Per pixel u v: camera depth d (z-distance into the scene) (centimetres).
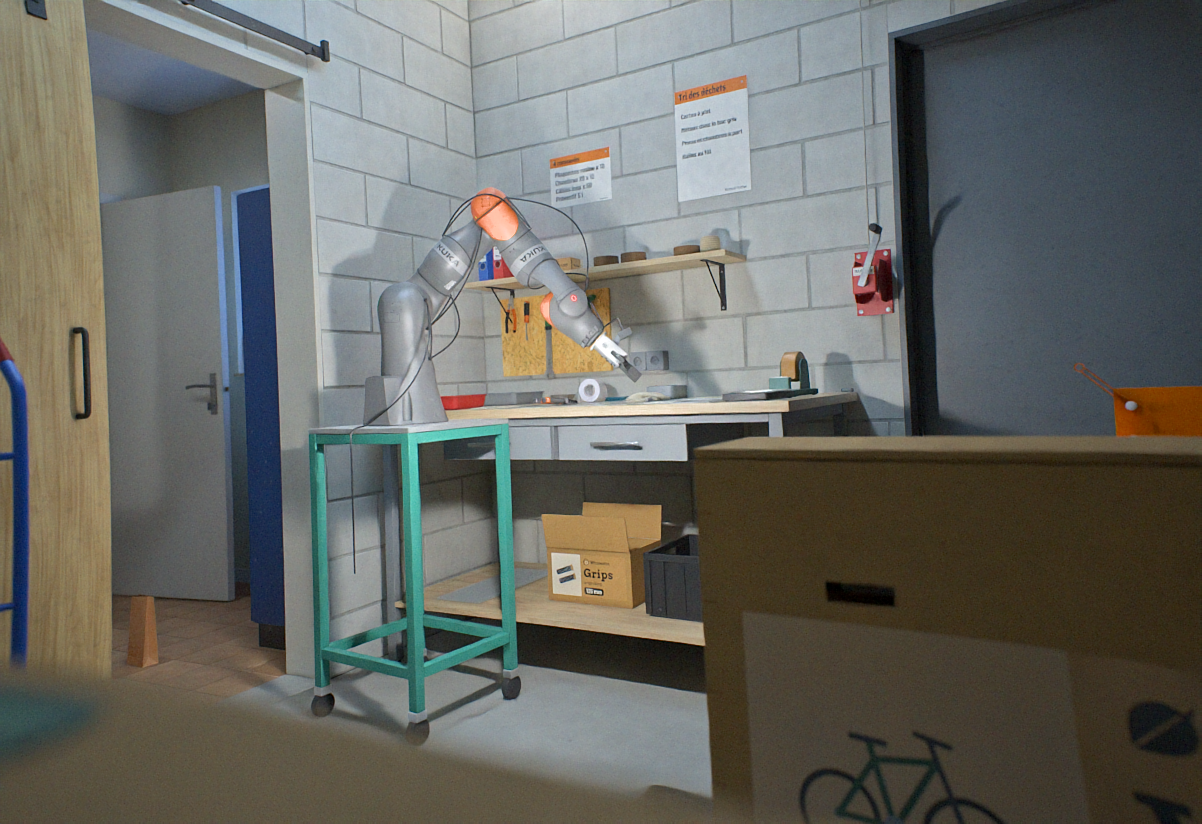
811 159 310.4
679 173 336.8
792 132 313.9
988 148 295.3
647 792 28.0
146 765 32.8
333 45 319.5
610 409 264.2
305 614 307.2
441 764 30.8
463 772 30.1
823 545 148.9
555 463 368.1
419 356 267.1
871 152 299.7
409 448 243.0
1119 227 276.9
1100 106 279.7
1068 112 283.8
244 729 35.3
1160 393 216.1
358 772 30.6
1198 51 268.9
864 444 155.9
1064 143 284.3
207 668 325.0
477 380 382.0
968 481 137.2
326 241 310.8
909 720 142.1
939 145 303.0
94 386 232.7
